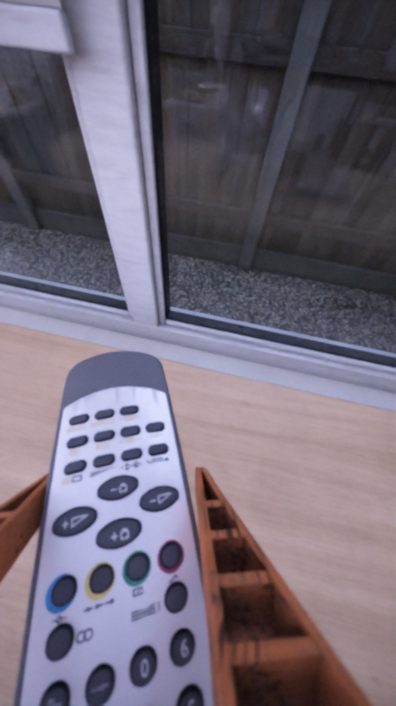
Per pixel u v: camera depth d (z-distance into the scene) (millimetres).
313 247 1568
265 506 212
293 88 989
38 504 82
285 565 189
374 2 827
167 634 64
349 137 1114
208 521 68
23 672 58
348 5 841
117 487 83
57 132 1360
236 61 980
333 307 1585
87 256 1726
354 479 230
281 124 1085
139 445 95
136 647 61
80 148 1396
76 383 110
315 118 1088
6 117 1350
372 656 163
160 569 72
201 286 1616
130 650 61
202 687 59
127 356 123
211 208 1476
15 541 70
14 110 1315
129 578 70
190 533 80
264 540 197
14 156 1521
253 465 231
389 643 168
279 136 1120
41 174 1555
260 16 899
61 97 1224
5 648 154
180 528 80
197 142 1255
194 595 70
